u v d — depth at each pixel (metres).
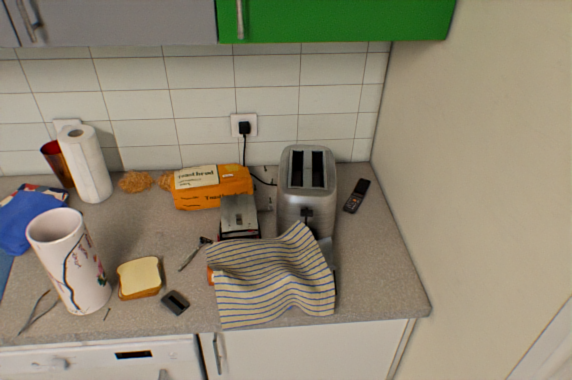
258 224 1.194
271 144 1.398
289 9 0.809
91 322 0.966
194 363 1.089
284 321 0.990
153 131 1.326
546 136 0.601
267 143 1.394
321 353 1.185
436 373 1.008
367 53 1.219
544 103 0.602
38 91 1.207
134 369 1.082
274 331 1.088
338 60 1.225
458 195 0.863
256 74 1.232
